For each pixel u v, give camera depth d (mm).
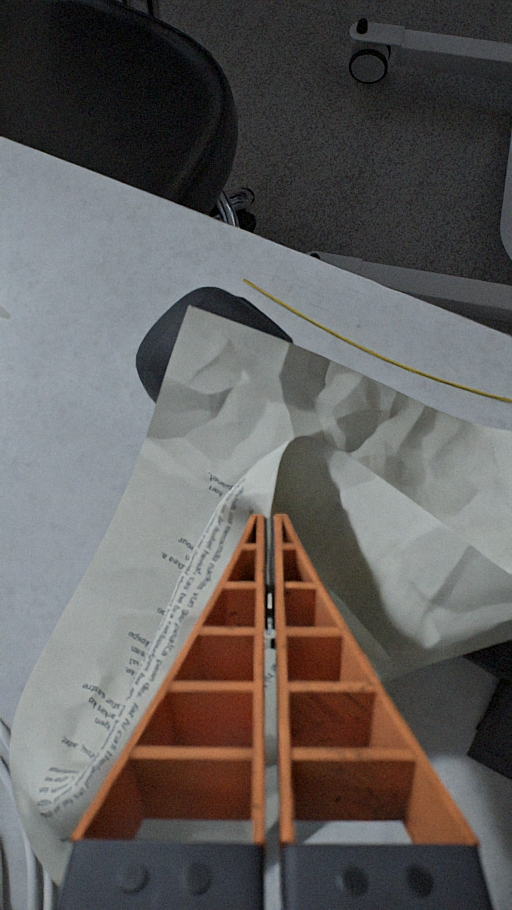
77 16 701
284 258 302
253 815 110
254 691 133
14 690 262
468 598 200
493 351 285
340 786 125
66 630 265
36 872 242
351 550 222
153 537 270
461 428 264
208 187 664
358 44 1222
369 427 252
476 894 98
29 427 289
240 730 142
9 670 264
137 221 311
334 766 121
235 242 306
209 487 263
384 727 132
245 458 254
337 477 223
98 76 684
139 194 315
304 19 1352
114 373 293
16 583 272
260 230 1234
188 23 1367
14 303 304
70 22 700
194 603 230
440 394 282
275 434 249
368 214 1230
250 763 121
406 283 1082
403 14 1342
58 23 702
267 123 1293
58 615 268
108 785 115
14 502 281
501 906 233
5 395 293
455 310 1102
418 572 208
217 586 161
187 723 141
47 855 236
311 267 300
